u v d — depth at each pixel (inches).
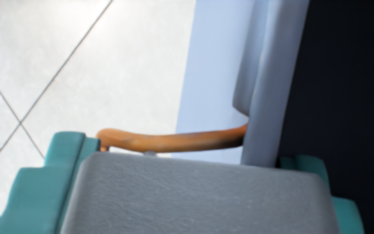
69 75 71.87
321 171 8.09
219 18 11.54
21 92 75.62
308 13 13.18
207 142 8.04
